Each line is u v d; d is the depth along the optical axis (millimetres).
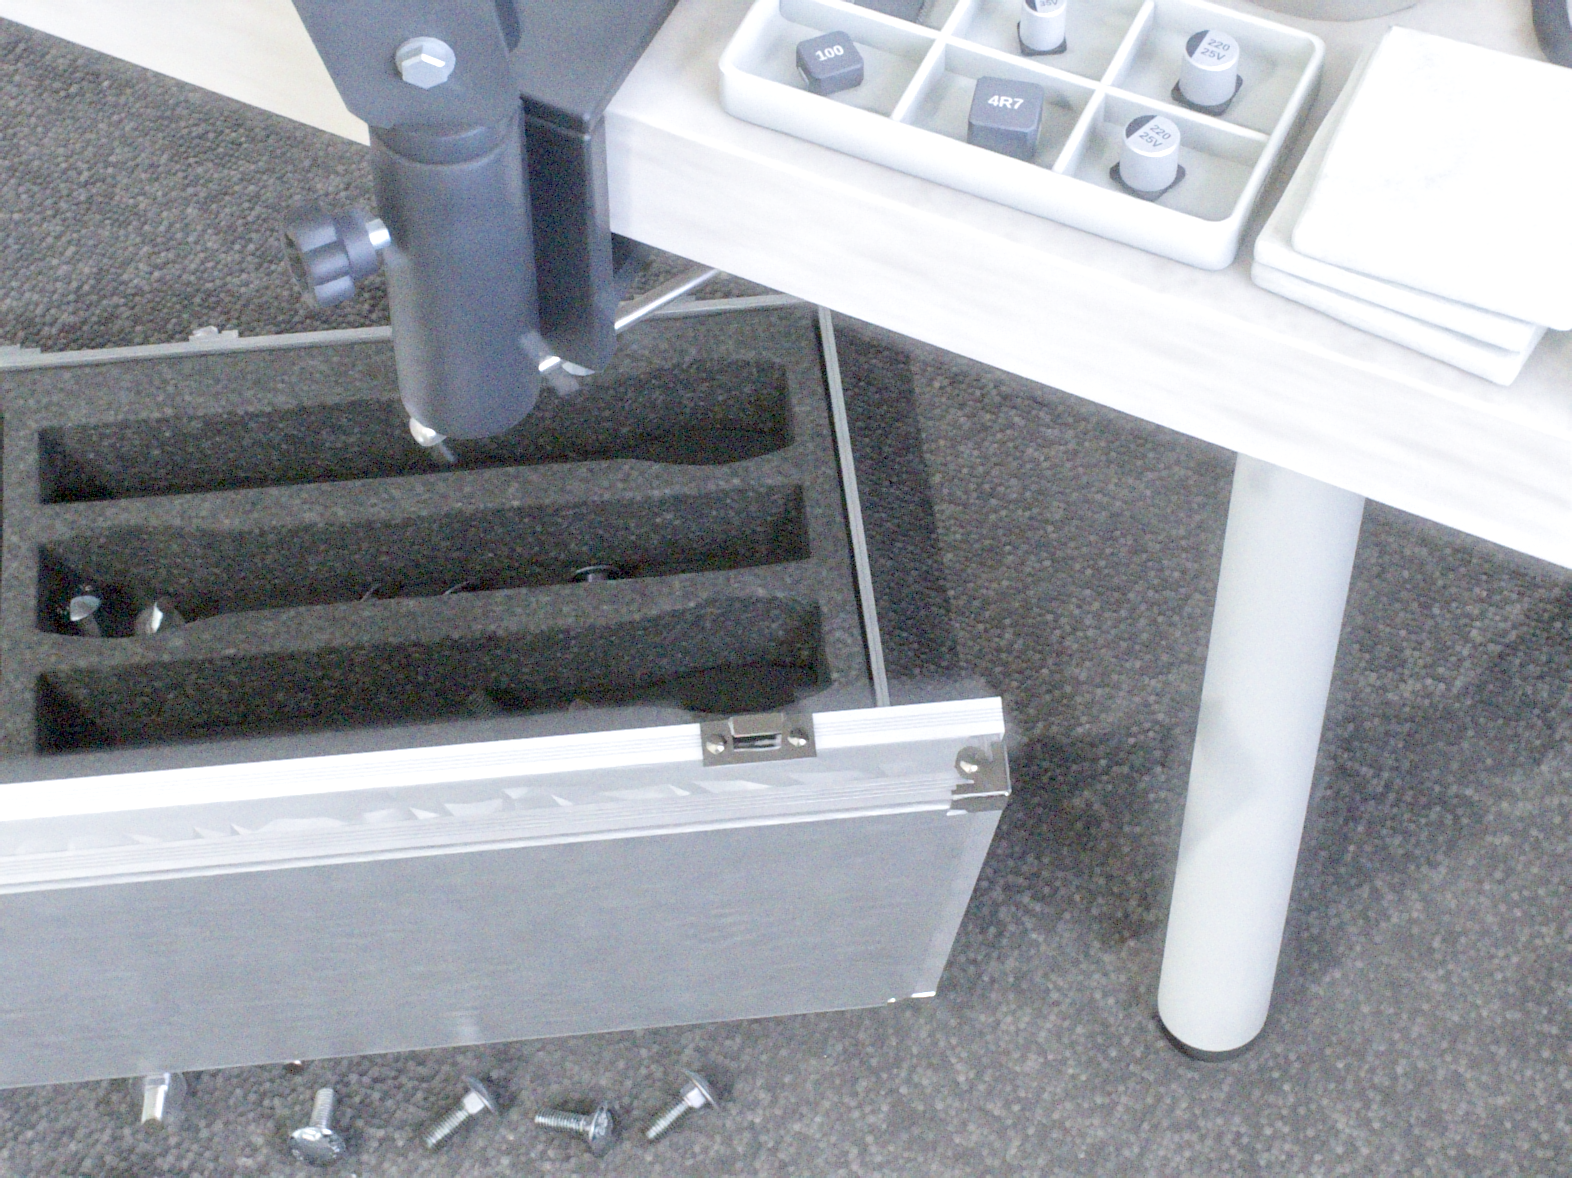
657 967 1280
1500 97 683
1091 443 1607
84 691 1481
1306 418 687
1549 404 665
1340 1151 1410
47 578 1521
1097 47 713
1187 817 1331
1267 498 1172
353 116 742
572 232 722
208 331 1574
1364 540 1577
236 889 1116
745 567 1499
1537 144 676
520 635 1483
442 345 719
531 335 730
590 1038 1438
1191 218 675
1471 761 1512
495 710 1489
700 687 1521
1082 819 1496
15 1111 1419
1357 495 1175
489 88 671
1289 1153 1409
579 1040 1437
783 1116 1418
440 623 1482
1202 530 1580
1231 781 1288
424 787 1098
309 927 1172
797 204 704
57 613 1508
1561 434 662
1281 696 1246
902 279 707
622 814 1098
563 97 699
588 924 1207
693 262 1667
